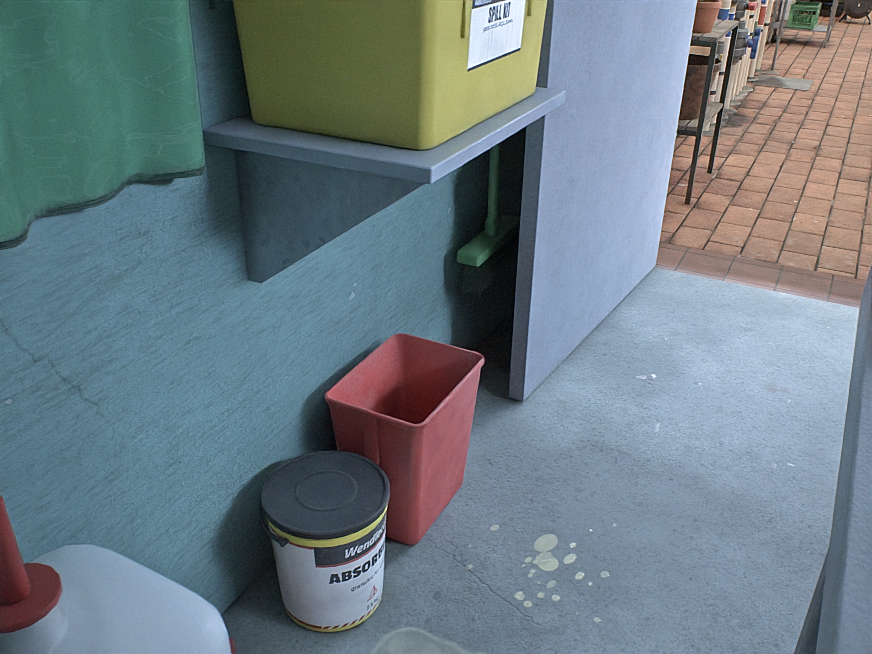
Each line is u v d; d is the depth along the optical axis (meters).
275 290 1.289
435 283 1.834
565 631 1.345
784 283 2.539
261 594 1.407
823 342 2.211
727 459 1.754
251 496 1.365
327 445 1.560
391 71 0.942
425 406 1.649
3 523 0.638
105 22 0.869
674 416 1.894
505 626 1.353
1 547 0.643
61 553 0.826
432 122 0.961
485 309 2.161
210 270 1.139
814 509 1.616
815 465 1.739
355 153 0.968
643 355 2.139
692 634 1.342
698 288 2.500
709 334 2.243
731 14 3.957
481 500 1.628
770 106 4.593
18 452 0.919
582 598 1.408
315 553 1.236
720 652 1.311
